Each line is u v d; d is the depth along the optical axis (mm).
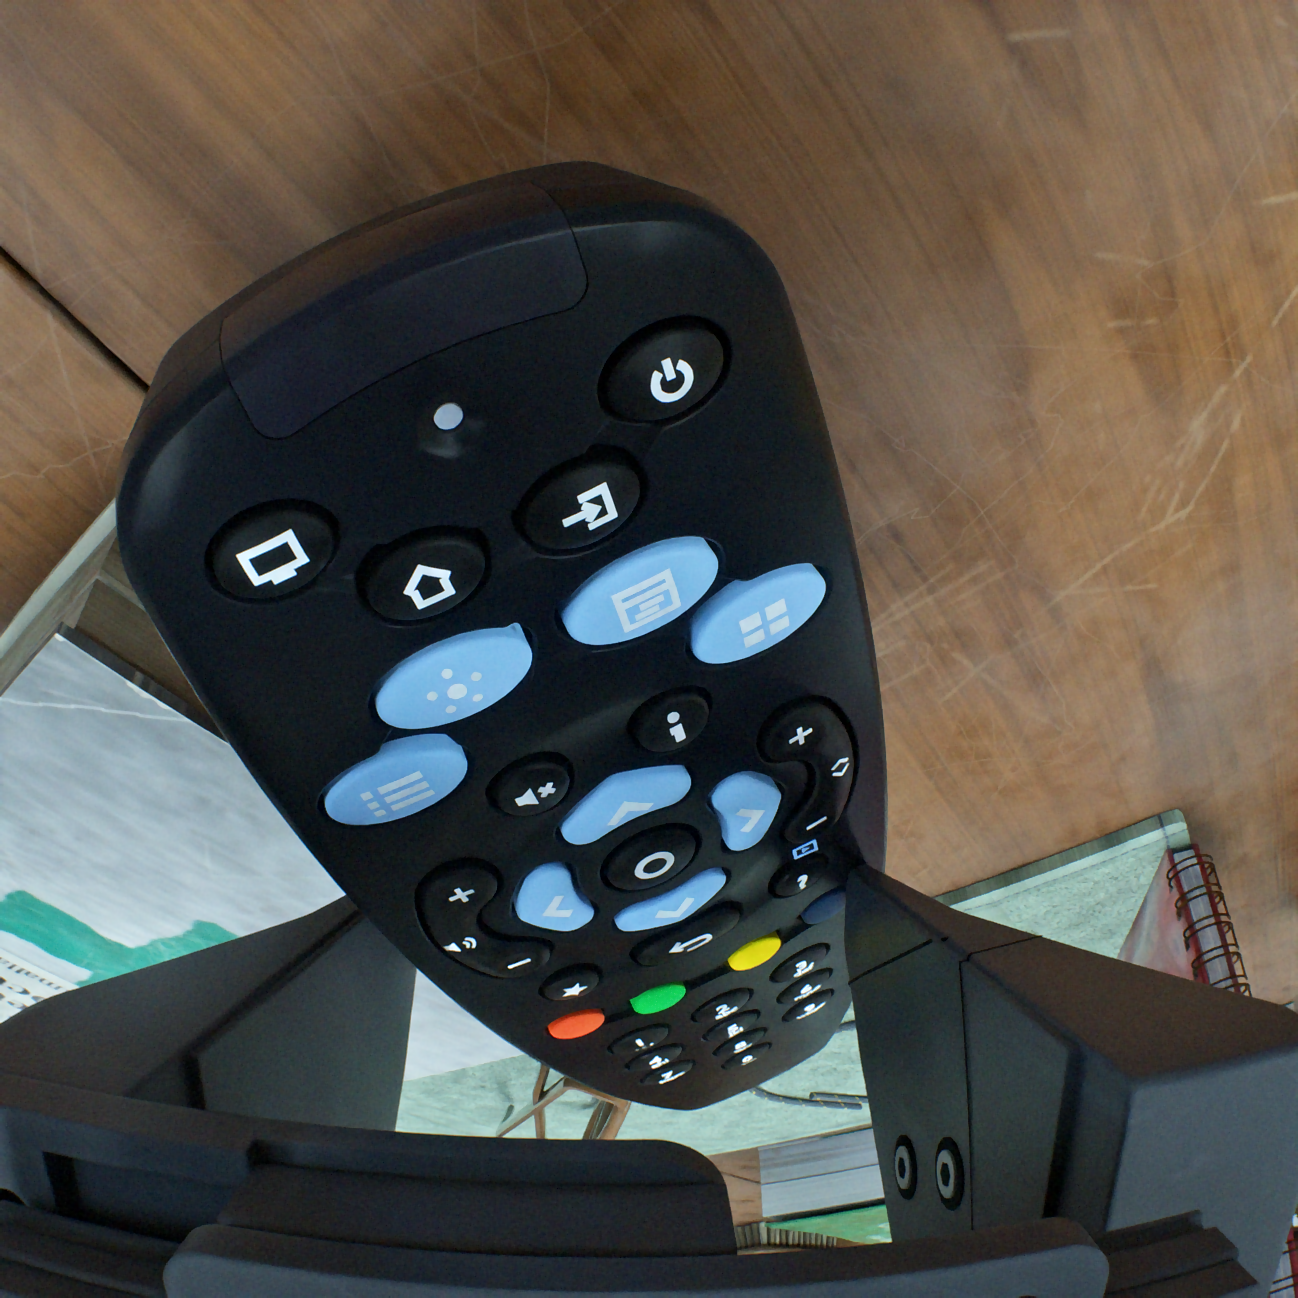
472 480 73
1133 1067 62
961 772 216
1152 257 123
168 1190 54
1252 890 276
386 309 63
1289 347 132
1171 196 116
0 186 109
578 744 95
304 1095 88
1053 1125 69
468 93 108
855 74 107
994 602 176
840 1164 444
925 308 132
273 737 82
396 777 88
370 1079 108
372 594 75
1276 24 94
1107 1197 60
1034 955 91
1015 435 148
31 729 146
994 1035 82
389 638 79
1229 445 148
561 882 107
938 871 249
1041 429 147
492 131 112
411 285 62
